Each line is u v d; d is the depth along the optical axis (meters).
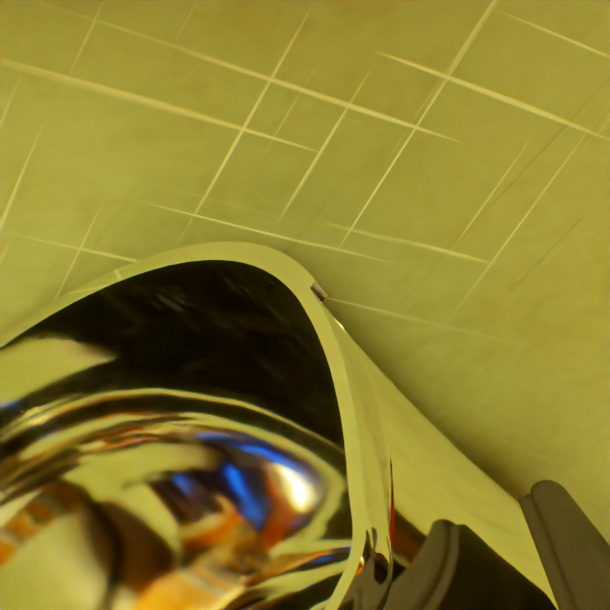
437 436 0.092
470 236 0.118
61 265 0.108
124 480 0.126
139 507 0.130
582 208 0.119
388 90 0.103
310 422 0.119
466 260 0.120
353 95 0.103
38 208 0.103
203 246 0.098
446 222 0.116
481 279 0.122
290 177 0.107
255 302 0.099
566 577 0.080
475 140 0.109
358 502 0.064
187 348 0.111
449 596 0.077
